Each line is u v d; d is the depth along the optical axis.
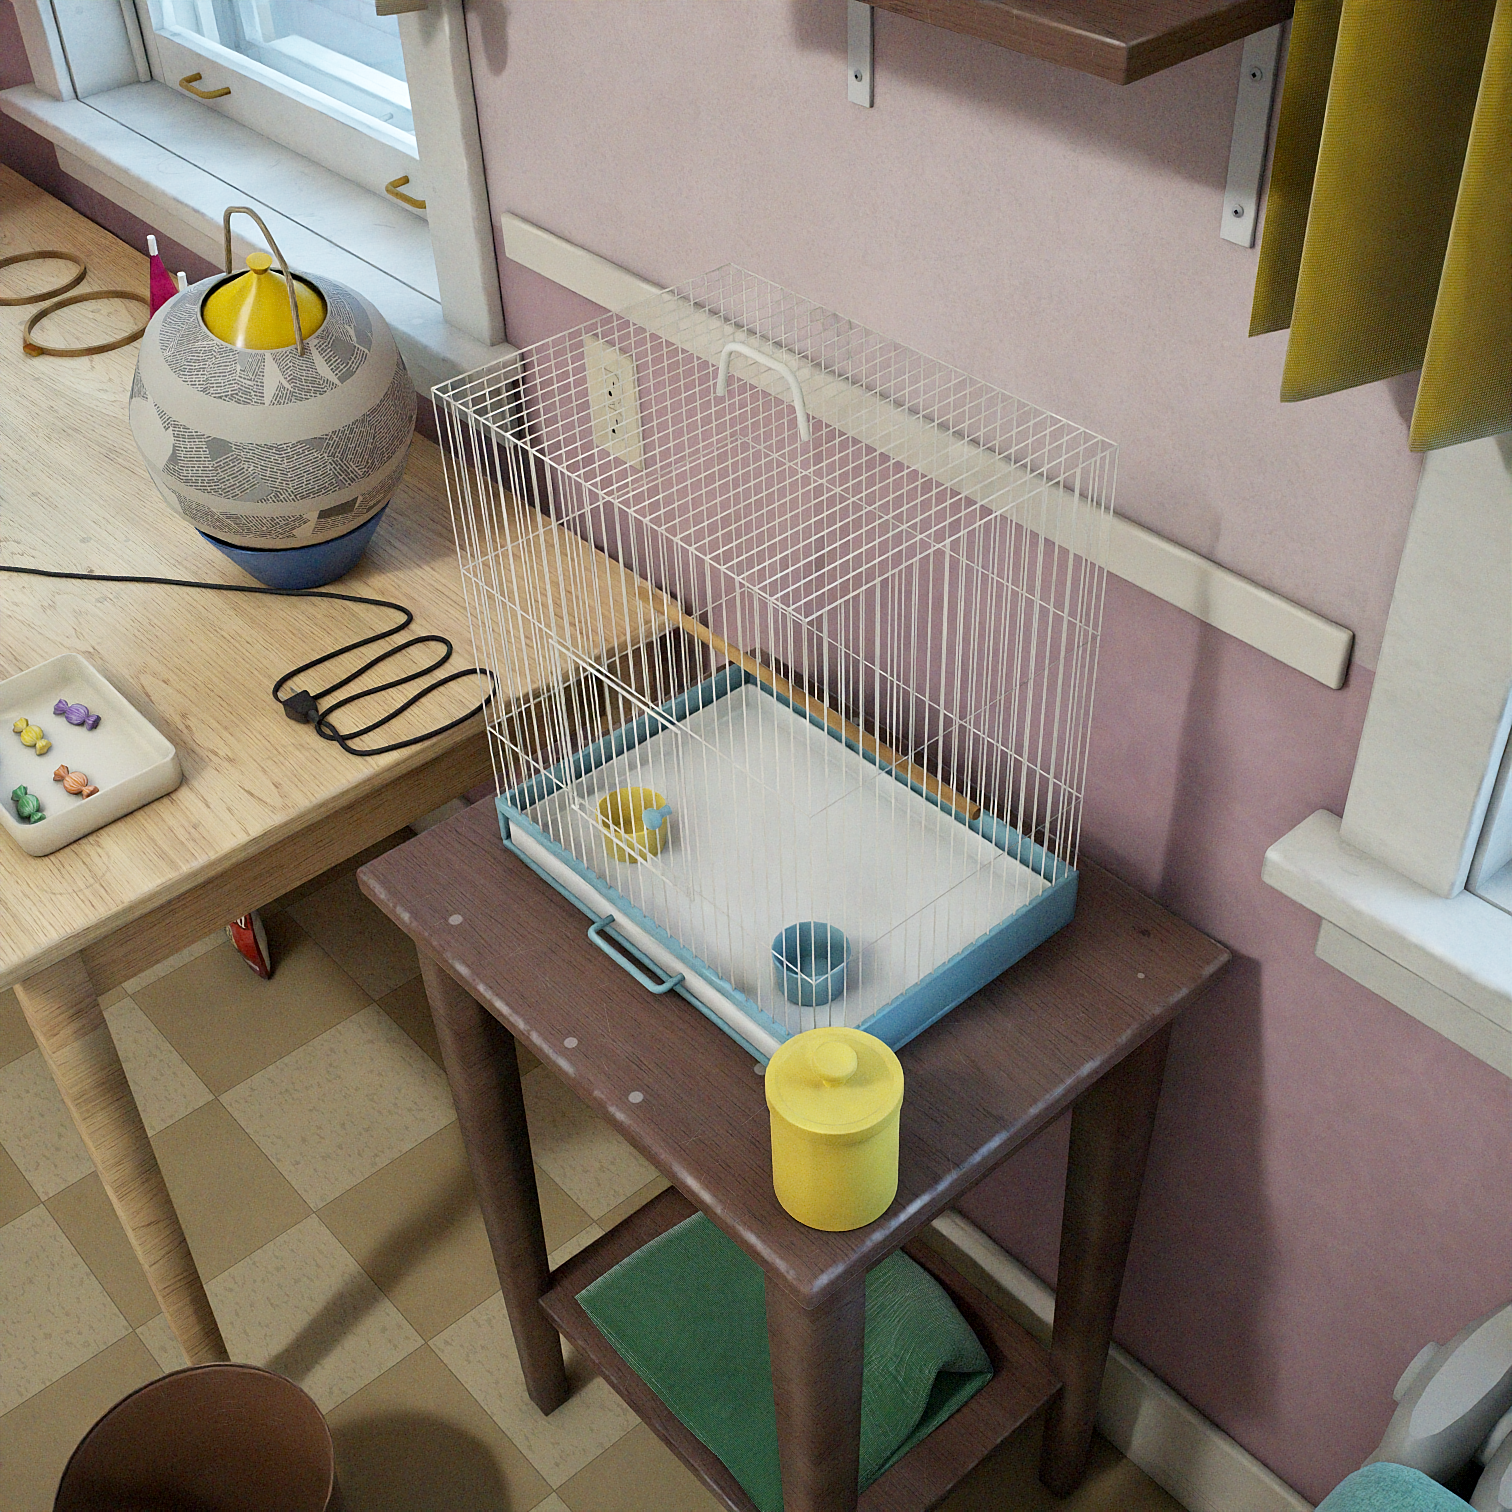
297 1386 1.631
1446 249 0.922
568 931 1.367
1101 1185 1.472
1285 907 1.312
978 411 1.320
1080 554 1.294
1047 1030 1.277
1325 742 1.209
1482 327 0.866
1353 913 1.168
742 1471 1.621
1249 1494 1.688
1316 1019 1.341
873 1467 1.624
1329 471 1.106
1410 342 0.951
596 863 1.327
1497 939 1.135
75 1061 1.497
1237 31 0.880
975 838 1.384
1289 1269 1.506
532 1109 2.207
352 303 1.620
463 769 1.664
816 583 1.576
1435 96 0.862
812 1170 1.118
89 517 1.851
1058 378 1.244
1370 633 1.138
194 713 1.600
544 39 1.515
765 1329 1.733
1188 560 1.217
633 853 1.256
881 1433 1.646
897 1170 1.164
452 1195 2.115
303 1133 2.191
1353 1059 1.330
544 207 1.631
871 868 1.389
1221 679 1.257
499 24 1.554
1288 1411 1.602
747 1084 1.250
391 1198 2.114
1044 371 1.251
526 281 1.711
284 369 1.546
